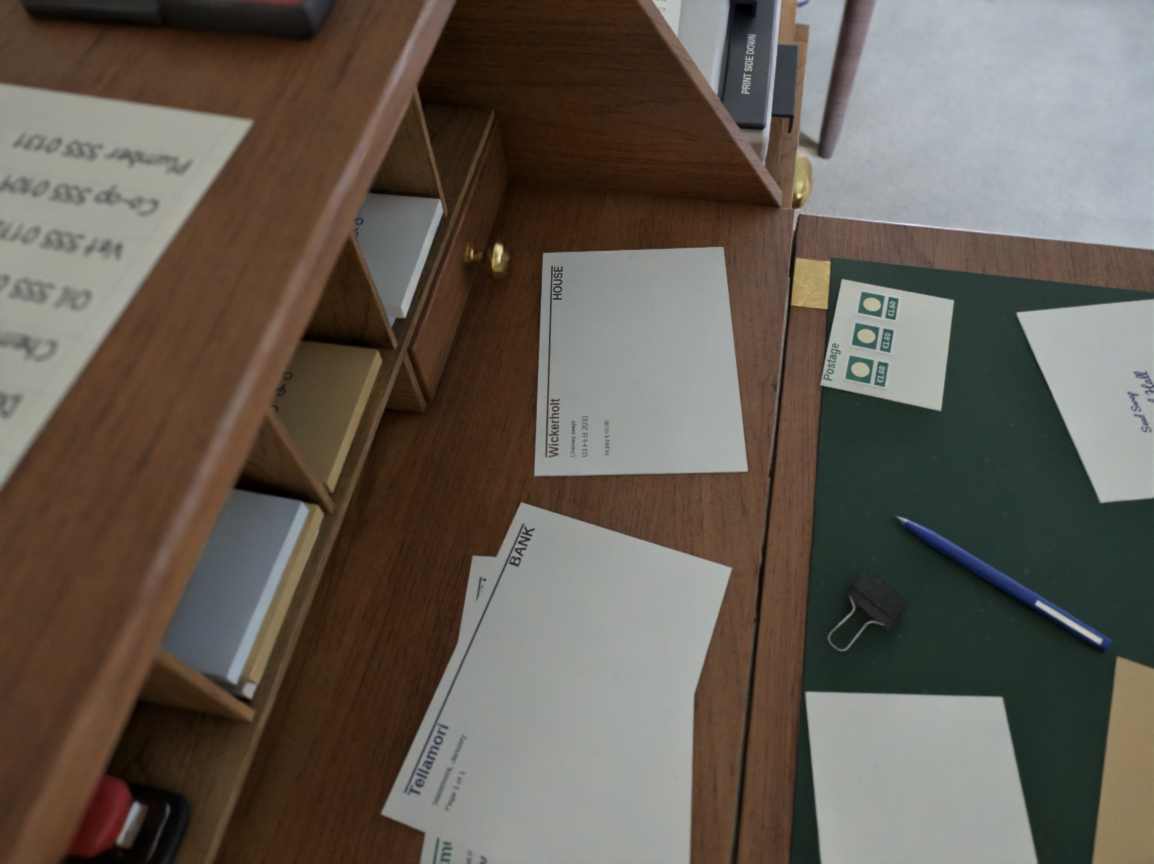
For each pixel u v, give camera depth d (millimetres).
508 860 478
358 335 571
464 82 687
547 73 665
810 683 522
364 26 390
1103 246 692
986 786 486
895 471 594
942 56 1990
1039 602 531
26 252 325
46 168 349
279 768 513
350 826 494
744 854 477
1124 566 550
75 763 230
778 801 490
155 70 381
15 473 274
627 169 729
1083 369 628
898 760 495
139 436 279
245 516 477
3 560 258
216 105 366
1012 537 565
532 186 761
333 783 507
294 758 515
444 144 683
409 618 557
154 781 440
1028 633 531
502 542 582
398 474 614
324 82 370
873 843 474
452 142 684
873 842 474
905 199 1759
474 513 595
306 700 533
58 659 241
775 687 523
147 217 331
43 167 350
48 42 397
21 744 229
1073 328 648
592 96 674
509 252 675
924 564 558
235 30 389
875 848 472
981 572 546
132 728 455
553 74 665
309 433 532
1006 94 1910
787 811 487
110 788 384
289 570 471
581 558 570
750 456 606
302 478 480
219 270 316
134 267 318
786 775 497
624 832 482
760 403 629
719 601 550
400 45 381
